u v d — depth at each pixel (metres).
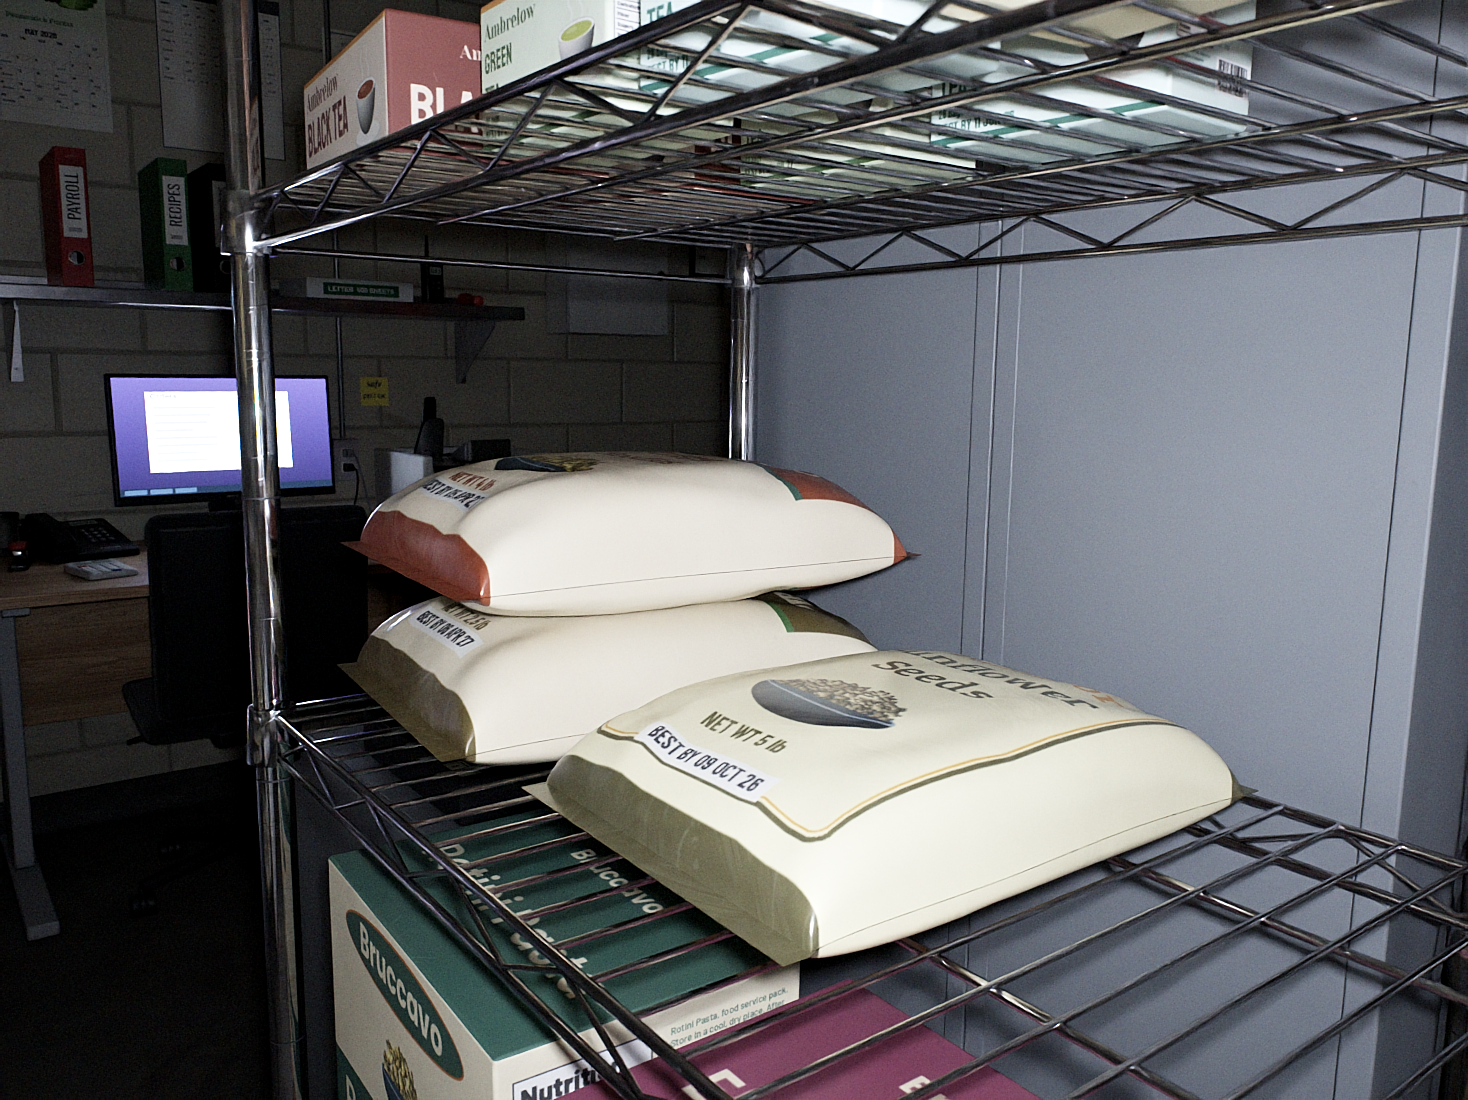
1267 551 0.677
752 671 0.631
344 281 2.944
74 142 2.782
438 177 0.672
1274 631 0.677
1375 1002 0.447
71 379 2.842
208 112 2.939
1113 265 0.745
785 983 0.694
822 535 0.742
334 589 2.440
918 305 0.884
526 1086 0.599
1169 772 0.567
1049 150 0.557
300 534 2.376
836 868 0.444
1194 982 0.739
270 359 0.772
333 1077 1.471
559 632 0.694
